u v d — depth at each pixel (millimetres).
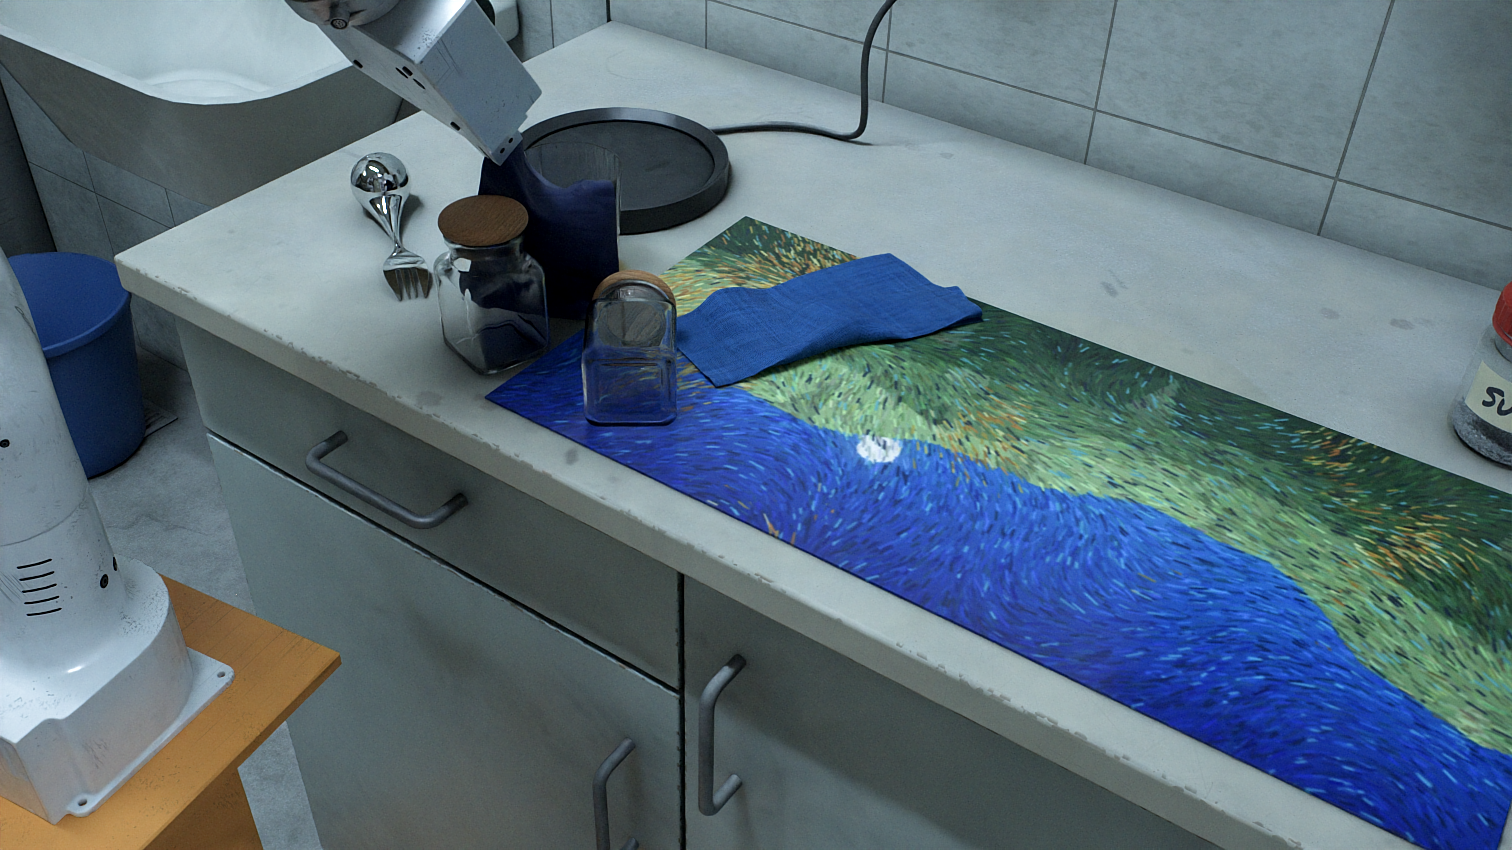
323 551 1129
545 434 863
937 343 952
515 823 1183
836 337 930
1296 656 730
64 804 813
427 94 759
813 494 822
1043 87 1164
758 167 1155
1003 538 796
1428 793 662
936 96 1227
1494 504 834
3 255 800
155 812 820
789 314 968
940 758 806
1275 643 737
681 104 1247
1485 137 986
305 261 1015
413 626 1105
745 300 968
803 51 1284
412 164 1140
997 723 716
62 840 803
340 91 1305
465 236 853
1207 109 1092
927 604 752
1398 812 653
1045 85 1162
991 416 888
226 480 1165
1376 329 988
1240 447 870
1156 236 1084
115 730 819
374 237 1045
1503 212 1005
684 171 1111
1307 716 698
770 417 880
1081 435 875
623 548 882
